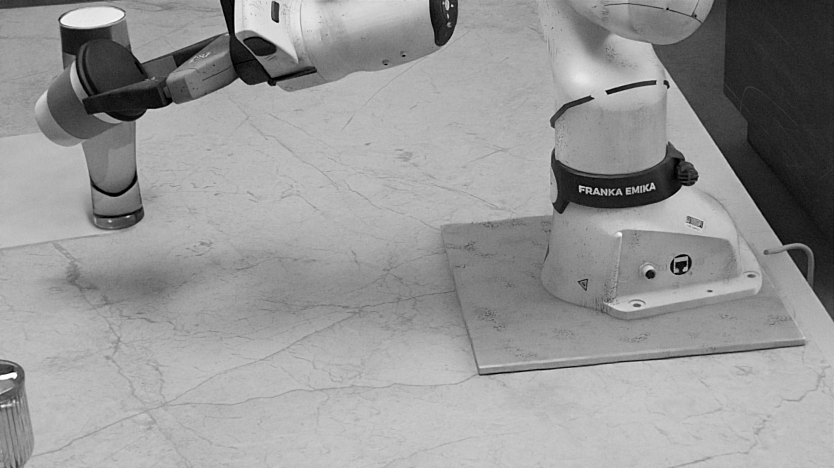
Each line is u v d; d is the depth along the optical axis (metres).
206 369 1.666
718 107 4.552
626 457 1.496
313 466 1.506
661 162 1.690
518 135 2.152
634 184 1.672
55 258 1.900
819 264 3.724
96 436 1.566
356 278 1.823
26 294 1.825
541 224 1.898
